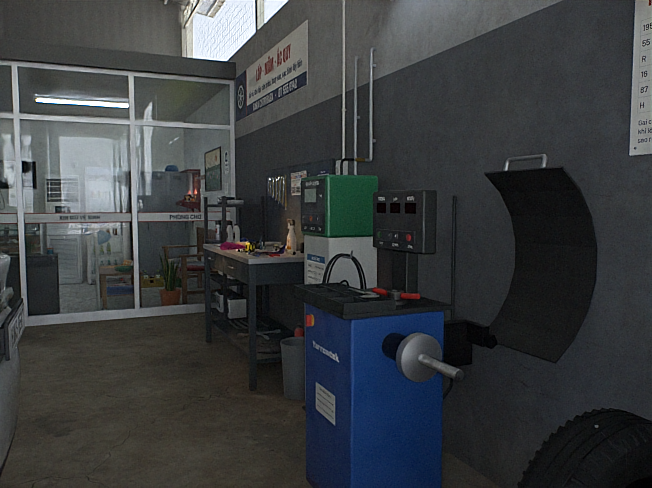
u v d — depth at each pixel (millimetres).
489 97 2453
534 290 2187
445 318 2805
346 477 2130
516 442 2366
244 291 6308
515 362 2357
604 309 1945
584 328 2025
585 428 1430
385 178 3312
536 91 2201
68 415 3323
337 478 2208
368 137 3490
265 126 5408
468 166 2601
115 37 9086
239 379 3997
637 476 1365
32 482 2524
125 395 3668
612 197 1901
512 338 2131
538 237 2181
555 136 2120
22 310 2243
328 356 2252
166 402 3537
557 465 1370
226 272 4289
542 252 2173
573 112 2040
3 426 1822
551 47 2124
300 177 4312
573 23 2027
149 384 3891
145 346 4929
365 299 2192
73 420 3246
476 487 2471
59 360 4493
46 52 5560
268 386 3843
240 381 3952
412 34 2998
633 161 1825
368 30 3447
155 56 5976
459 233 2679
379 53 3331
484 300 2527
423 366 1953
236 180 6477
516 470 2372
